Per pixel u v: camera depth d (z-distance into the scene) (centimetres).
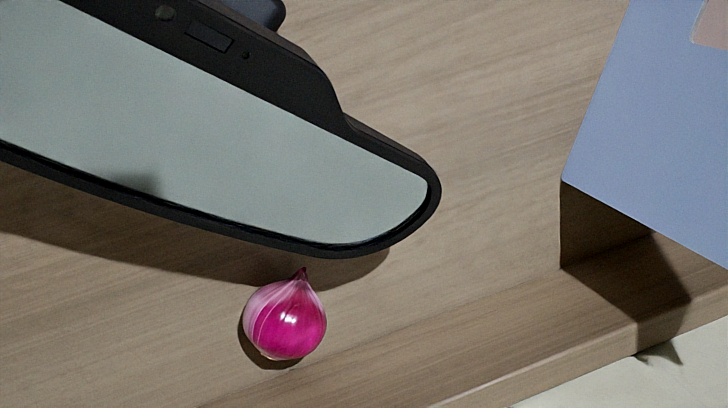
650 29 39.0
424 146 39.7
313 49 36.2
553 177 42.9
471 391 37.1
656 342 39.9
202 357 39.7
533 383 38.1
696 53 35.9
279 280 39.6
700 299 39.9
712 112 34.4
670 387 37.4
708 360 38.5
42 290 35.9
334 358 41.7
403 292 42.3
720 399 36.0
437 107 39.3
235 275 38.8
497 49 39.3
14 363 36.6
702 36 36.1
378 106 38.2
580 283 43.2
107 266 36.5
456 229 42.0
